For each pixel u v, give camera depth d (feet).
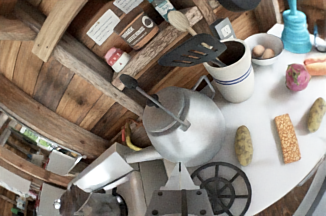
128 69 1.152
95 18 1.089
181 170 0.650
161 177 1.809
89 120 2.003
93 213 0.890
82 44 1.211
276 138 0.655
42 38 0.647
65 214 0.705
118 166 1.531
